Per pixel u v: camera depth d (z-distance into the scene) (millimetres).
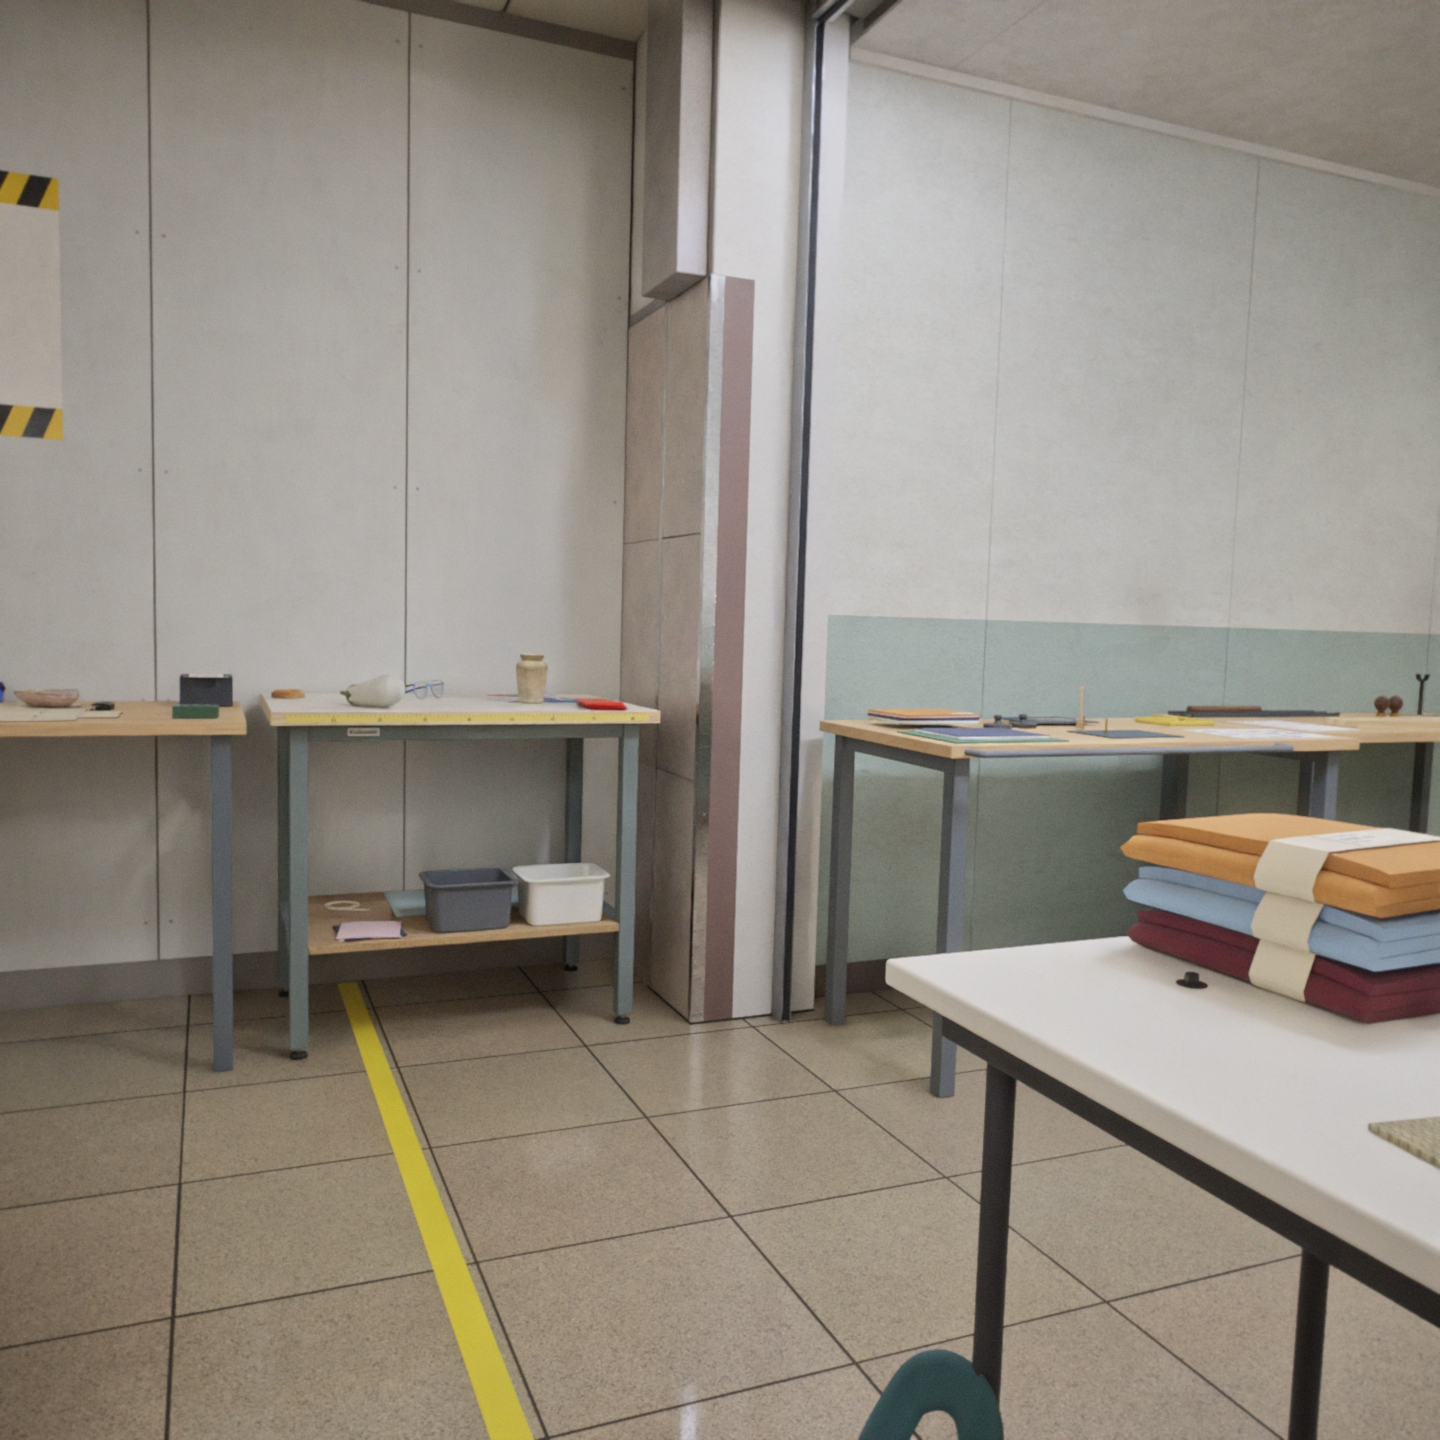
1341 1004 886
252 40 3046
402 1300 1809
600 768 3580
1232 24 2924
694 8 2869
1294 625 3894
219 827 2624
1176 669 3719
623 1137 2396
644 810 3392
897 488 3281
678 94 2888
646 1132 2423
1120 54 3093
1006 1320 1803
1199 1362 1713
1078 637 3563
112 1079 2612
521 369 3383
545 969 3511
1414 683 4134
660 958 3279
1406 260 3940
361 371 3219
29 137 2880
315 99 3115
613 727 2983
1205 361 3654
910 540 3311
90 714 2628
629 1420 1554
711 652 3002
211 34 3009
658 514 3270
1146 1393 1640
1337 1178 628
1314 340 3816
